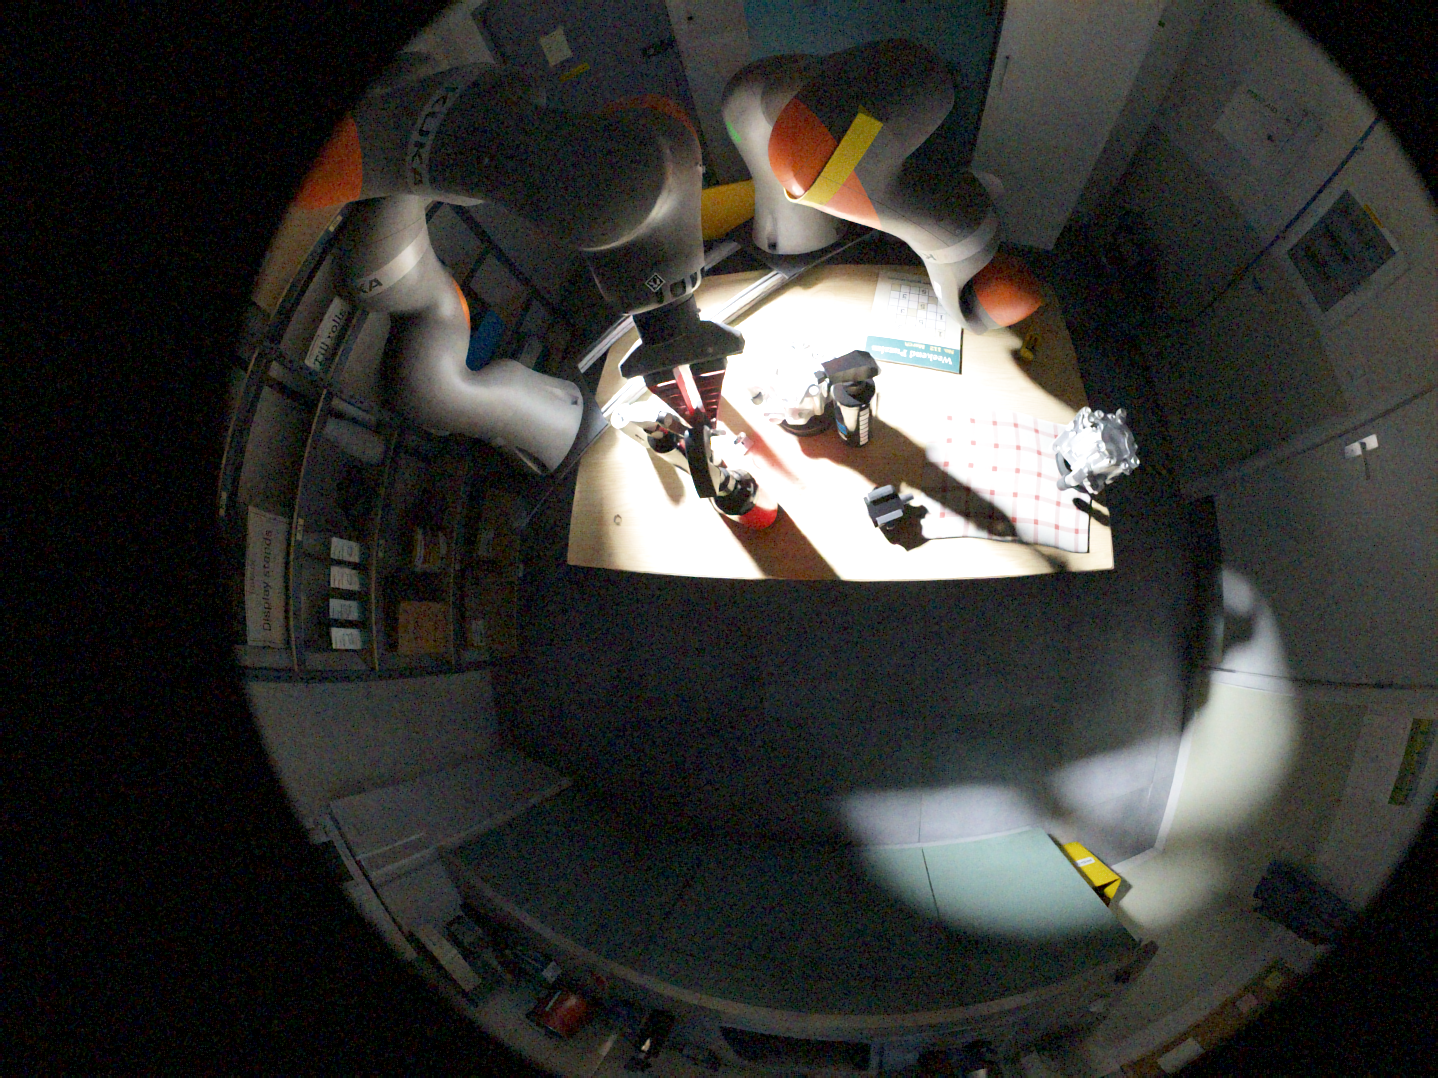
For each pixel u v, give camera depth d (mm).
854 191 282
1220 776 789
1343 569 462
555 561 1310
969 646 1258
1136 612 1271
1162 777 1077
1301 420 650
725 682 1224
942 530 608
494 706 1123
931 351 680
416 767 464
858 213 316
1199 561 1250
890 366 677
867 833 1085
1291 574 709
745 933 506
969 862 854
